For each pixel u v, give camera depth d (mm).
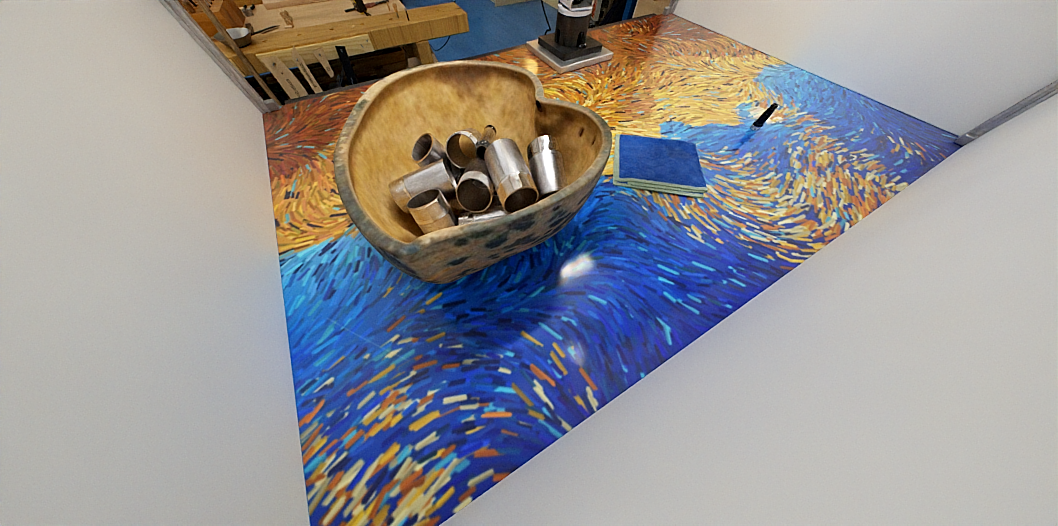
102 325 165
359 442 261
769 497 71
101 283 175
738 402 126
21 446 120
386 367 297
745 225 408
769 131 536
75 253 170
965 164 334
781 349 152
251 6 1330
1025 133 296
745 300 343
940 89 526
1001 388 62
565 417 273
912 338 96
